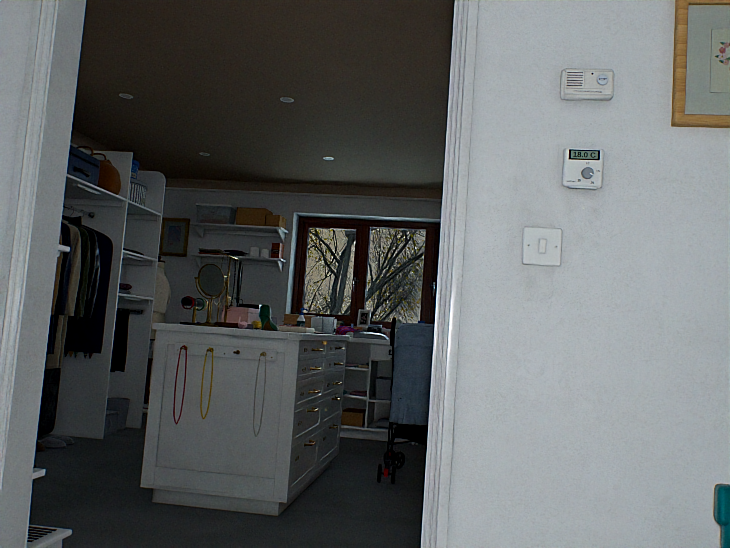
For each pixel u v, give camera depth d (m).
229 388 3.408
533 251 1.501
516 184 1.530
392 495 3.955
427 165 5.674
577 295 1.488
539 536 1.450
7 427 1.634
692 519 1.413
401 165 5.735
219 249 6.704
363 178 6.315
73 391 5.153
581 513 1.443
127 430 5.562
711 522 1.408
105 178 5.046
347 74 3.801
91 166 4.810
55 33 1.725
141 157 6.113
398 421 4.048
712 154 1.480
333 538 3.051
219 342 3.430
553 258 1.494
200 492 3.367
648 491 1.430
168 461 3.413
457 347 1.493
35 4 1.716
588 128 1.521
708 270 1.457
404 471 4.685
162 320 6.224
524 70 1.553
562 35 1.549
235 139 5.298
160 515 3.217
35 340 1.718
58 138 1.764
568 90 1.499
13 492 1.667
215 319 6.803
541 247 1.495
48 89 1.710
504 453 1.476
